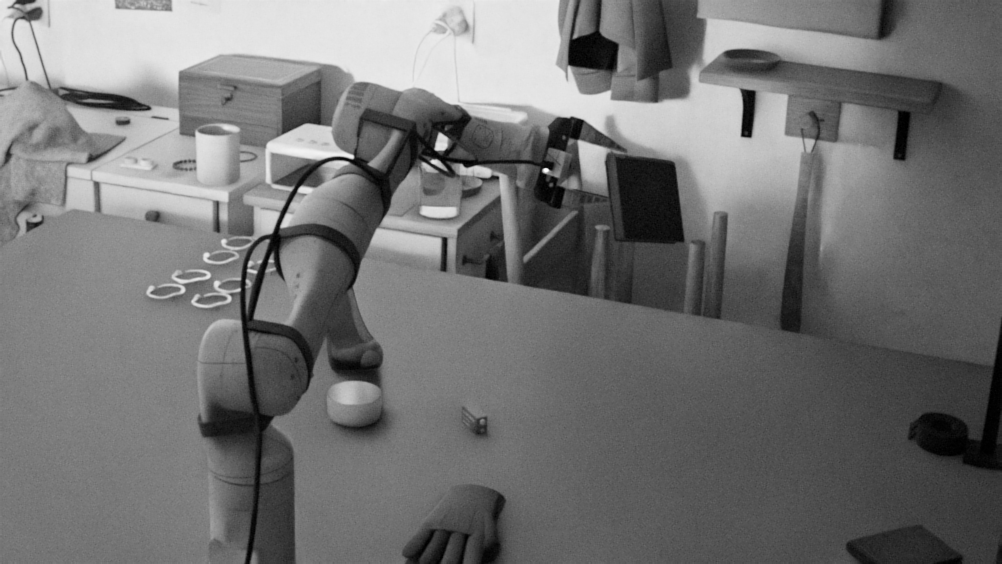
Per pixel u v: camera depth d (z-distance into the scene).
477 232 3.019
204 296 2.648
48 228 2.933
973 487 2.142
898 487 2.138
